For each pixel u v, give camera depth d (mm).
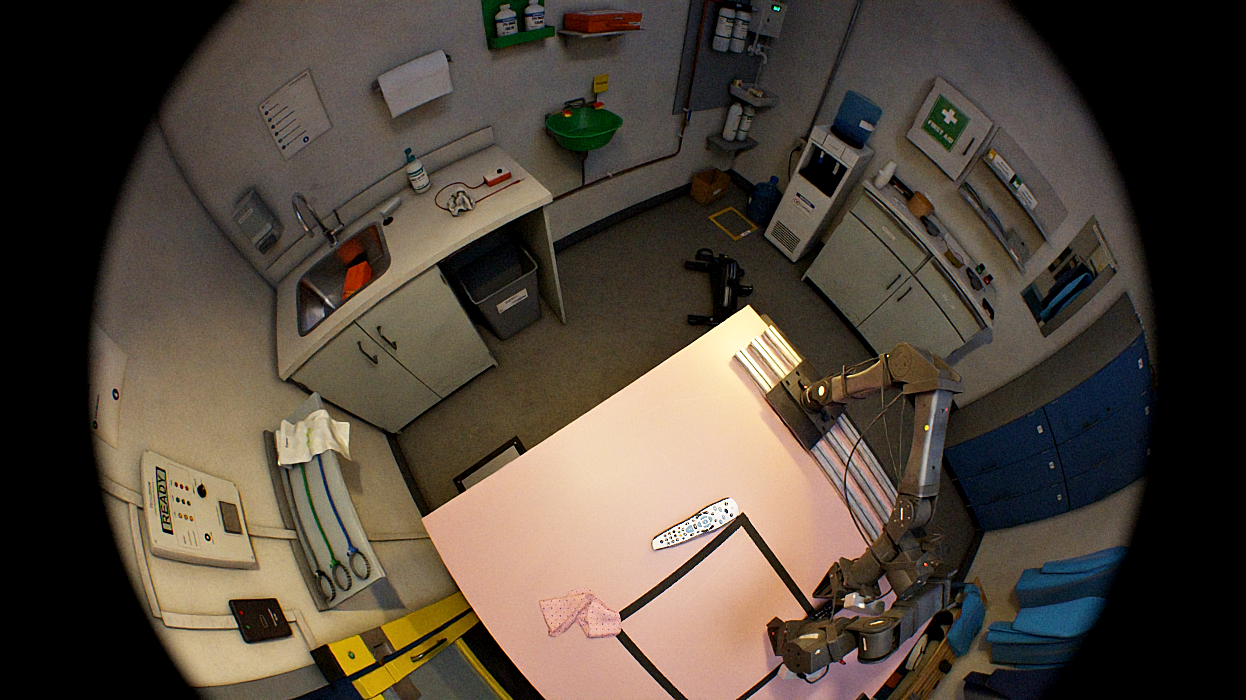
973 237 1066
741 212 2300
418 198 996
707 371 867
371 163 847
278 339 736
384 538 863
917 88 830
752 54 1341
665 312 1876
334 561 463
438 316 1108
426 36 583
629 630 603
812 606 621
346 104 593
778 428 813
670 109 1541
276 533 408
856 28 831
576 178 1619
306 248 857
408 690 399
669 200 2280
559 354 1737
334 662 281
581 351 1751
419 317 1042
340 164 750
